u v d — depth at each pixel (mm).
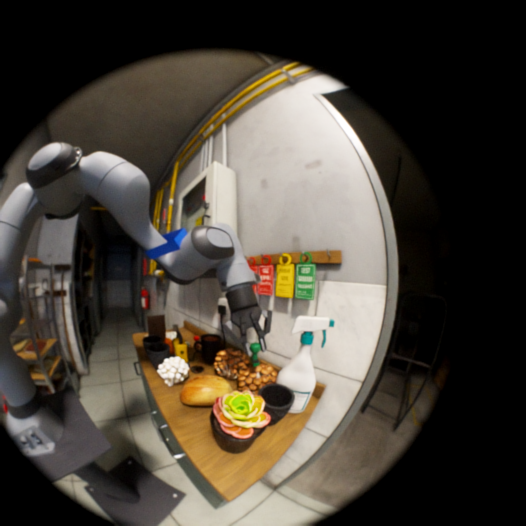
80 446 118
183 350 504
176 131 806
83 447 121
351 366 245
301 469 248
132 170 181
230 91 342
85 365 1268
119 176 168
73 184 138
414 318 700
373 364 189
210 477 122
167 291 1337
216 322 730
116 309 5318
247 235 538
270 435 214
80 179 140
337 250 275
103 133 537
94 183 158
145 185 217
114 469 331
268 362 471
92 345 2072
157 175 1541
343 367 264
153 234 319
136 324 3660
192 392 307
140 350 615
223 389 318
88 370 1336
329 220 285
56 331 780
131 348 2275
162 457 569
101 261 3582
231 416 190
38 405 97
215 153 654
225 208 527
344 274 274
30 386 100
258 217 485
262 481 377
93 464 147
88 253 2006
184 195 701
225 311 608
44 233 811
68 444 101
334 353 293
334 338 297
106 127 480
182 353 500
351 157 159
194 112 582
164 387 389
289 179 352
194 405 325
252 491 310
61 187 117
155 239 322
